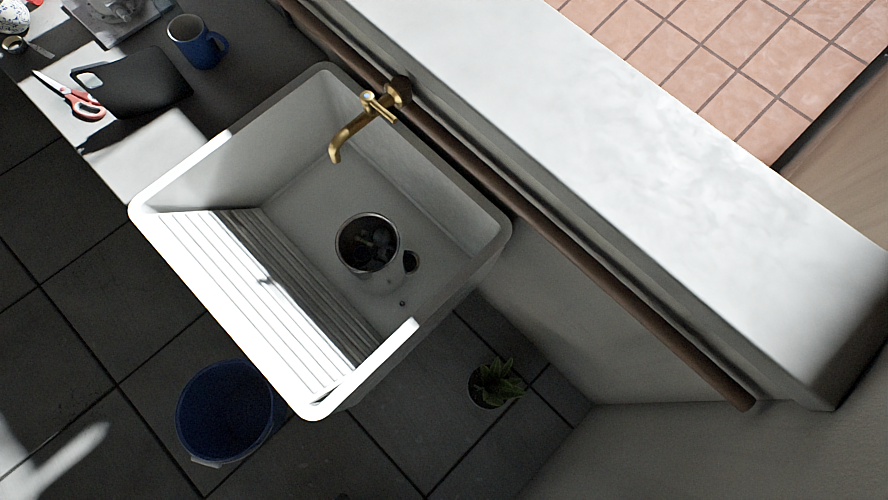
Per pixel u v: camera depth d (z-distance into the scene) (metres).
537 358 1.715
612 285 0.810
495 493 1.571
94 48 1.152
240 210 1.205
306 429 1.627
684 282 0.674
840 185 1.350
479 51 0.798
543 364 1.708
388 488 1.572
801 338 0.650
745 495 0.637
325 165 1.316
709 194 0.718
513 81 0.779
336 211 1.272
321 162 1.319
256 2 1.206
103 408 1.641
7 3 1.097
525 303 1.408
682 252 0.688
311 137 1.233
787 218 0.707
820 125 2.360
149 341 1.715
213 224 1.095
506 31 0.812
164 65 1.016
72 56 1.143
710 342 0.775
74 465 1.584
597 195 0.715
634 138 0.748
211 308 0.913
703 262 0.683
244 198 1.204
